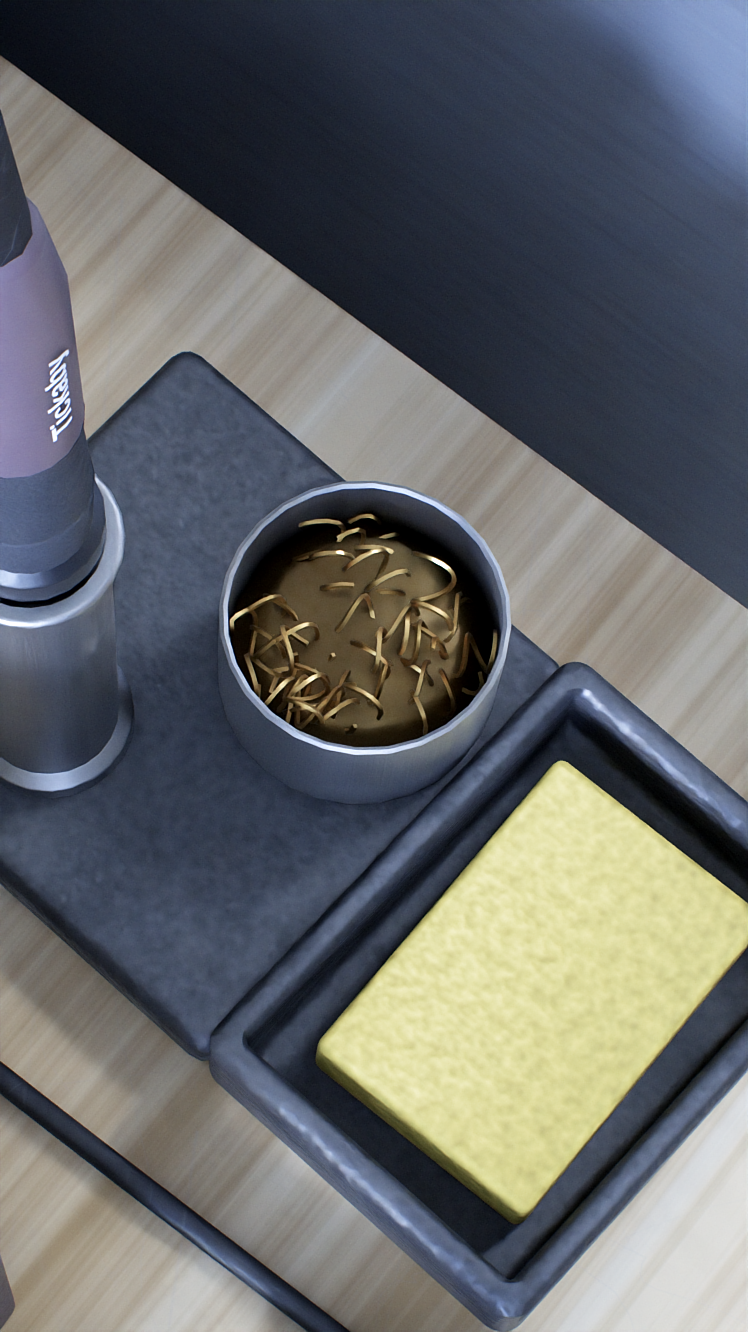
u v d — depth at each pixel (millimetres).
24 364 426
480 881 575
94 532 494
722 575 810
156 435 601
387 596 571
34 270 410
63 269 423
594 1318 575
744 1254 579
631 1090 580
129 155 632
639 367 749
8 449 449
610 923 574
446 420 620
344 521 582
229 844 581
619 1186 559
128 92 813
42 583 492
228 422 602
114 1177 574
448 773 586
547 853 577
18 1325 570
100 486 506
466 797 577
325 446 617
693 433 757
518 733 580
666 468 782
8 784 579
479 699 558
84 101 835
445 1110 563
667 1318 576
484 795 583
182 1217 572
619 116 664
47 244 412
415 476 616
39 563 488
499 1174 561
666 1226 580
